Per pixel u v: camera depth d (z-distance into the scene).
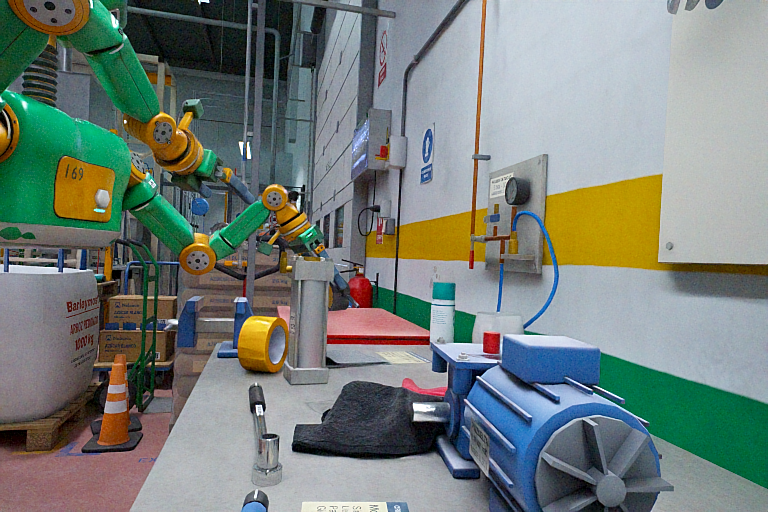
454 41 1.784
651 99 0.854
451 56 1.806
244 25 11.253
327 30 5.977
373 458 0.659
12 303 2.966
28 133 0.710
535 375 0.479
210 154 0.835
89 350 3.575
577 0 1.076
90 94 6.083
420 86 2.163
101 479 2.650
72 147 0.785
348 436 0.676
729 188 0.681
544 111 1.179
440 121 1.888
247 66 2.521
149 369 4.298
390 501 0.546
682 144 0.759
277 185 1.116
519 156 1.284
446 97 1.837
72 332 3.254
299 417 0.809
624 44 0.926
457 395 0.665
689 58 0.757
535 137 1.212
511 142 1.330
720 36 0.708
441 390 0.990
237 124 21.738
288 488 0.565
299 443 0.663
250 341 1.064
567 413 0.425
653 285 0.829
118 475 2.701
